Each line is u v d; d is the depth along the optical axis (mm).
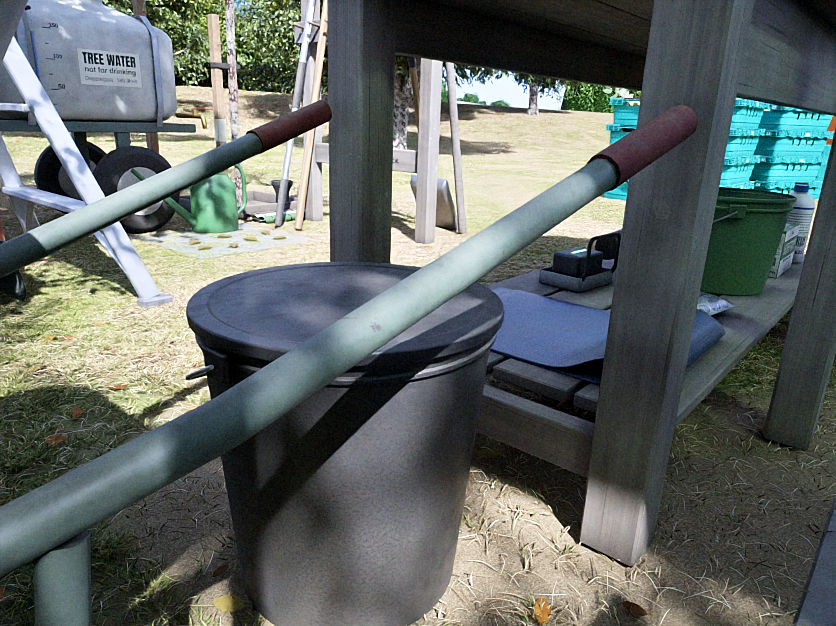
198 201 2824
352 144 971
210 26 3219
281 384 332
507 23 1228
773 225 1399
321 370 347
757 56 804
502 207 4118
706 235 710
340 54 947
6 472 951
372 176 996
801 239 1822
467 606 740
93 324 1632
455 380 600
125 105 2693
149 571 766
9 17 183
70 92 2517
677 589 769
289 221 3264
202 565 772
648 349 723
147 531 840
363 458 580
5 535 267
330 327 365
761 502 950
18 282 1809
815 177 5303
